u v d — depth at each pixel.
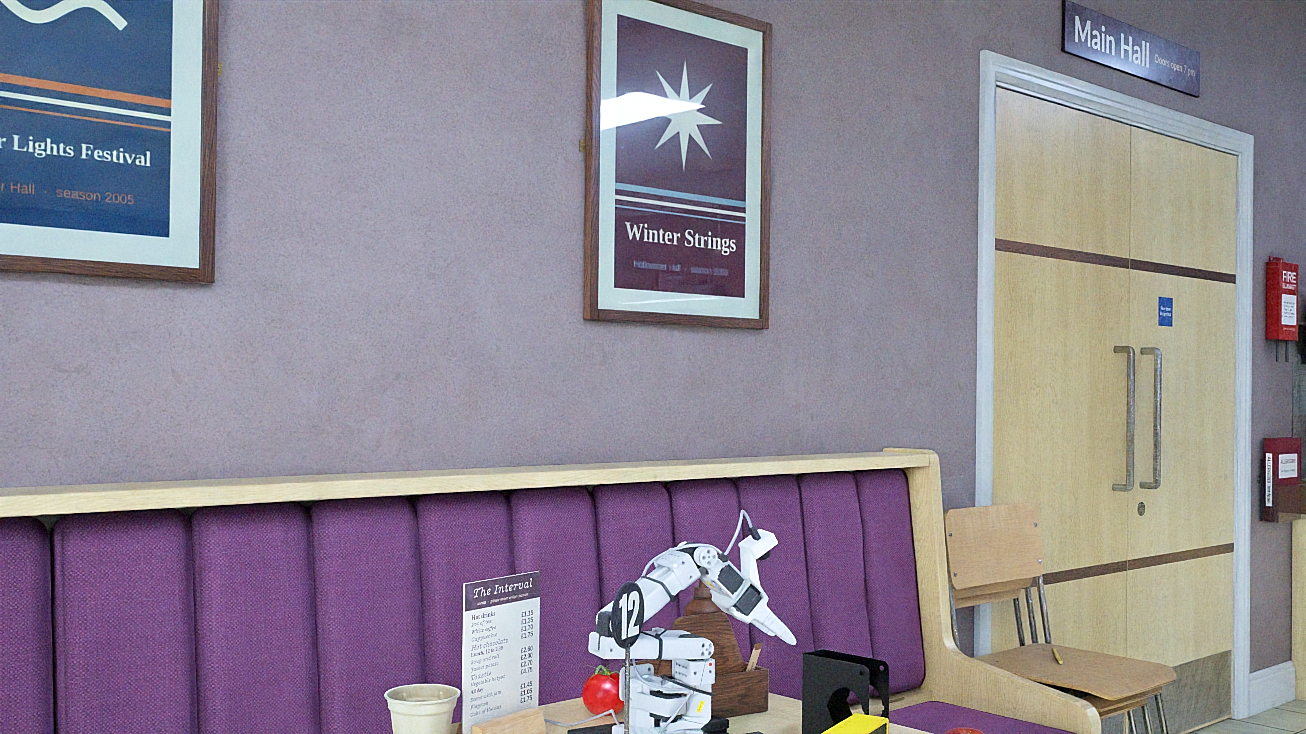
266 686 2.052
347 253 2.323
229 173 2.175
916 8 3.457
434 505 2.309
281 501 2.056
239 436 2.187
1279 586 5.026
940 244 3.531
